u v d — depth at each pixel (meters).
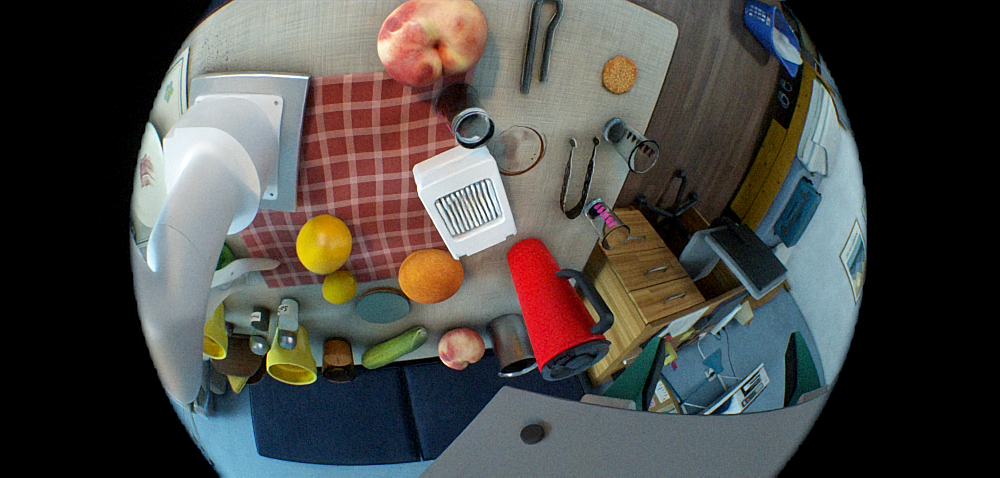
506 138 0.387
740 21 0.996
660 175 1.651
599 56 0.336
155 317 0.074
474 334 0.626
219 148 0.185
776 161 1.601
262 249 0.376
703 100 1.347
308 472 0.896
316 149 0.316
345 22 0.233
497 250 0.524
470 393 1.269
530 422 0.075
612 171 0.476
